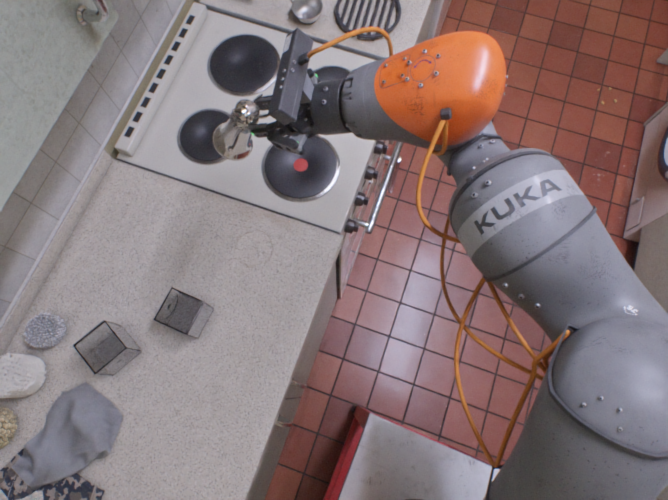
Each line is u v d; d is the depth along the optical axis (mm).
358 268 1990
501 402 1833
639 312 456
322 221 1099
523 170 467
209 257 1064
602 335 404
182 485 928
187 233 1081
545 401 407
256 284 1046
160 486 927
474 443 1790
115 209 1098
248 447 948
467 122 539
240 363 996
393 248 2017
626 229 2006
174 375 989
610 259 465
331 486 1556
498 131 2185
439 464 963
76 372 991
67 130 974
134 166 1132
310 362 1581
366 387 1849
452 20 2367
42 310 1029
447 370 1868
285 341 1009
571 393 385
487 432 1801
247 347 1006
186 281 1048
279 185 1117
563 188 463
